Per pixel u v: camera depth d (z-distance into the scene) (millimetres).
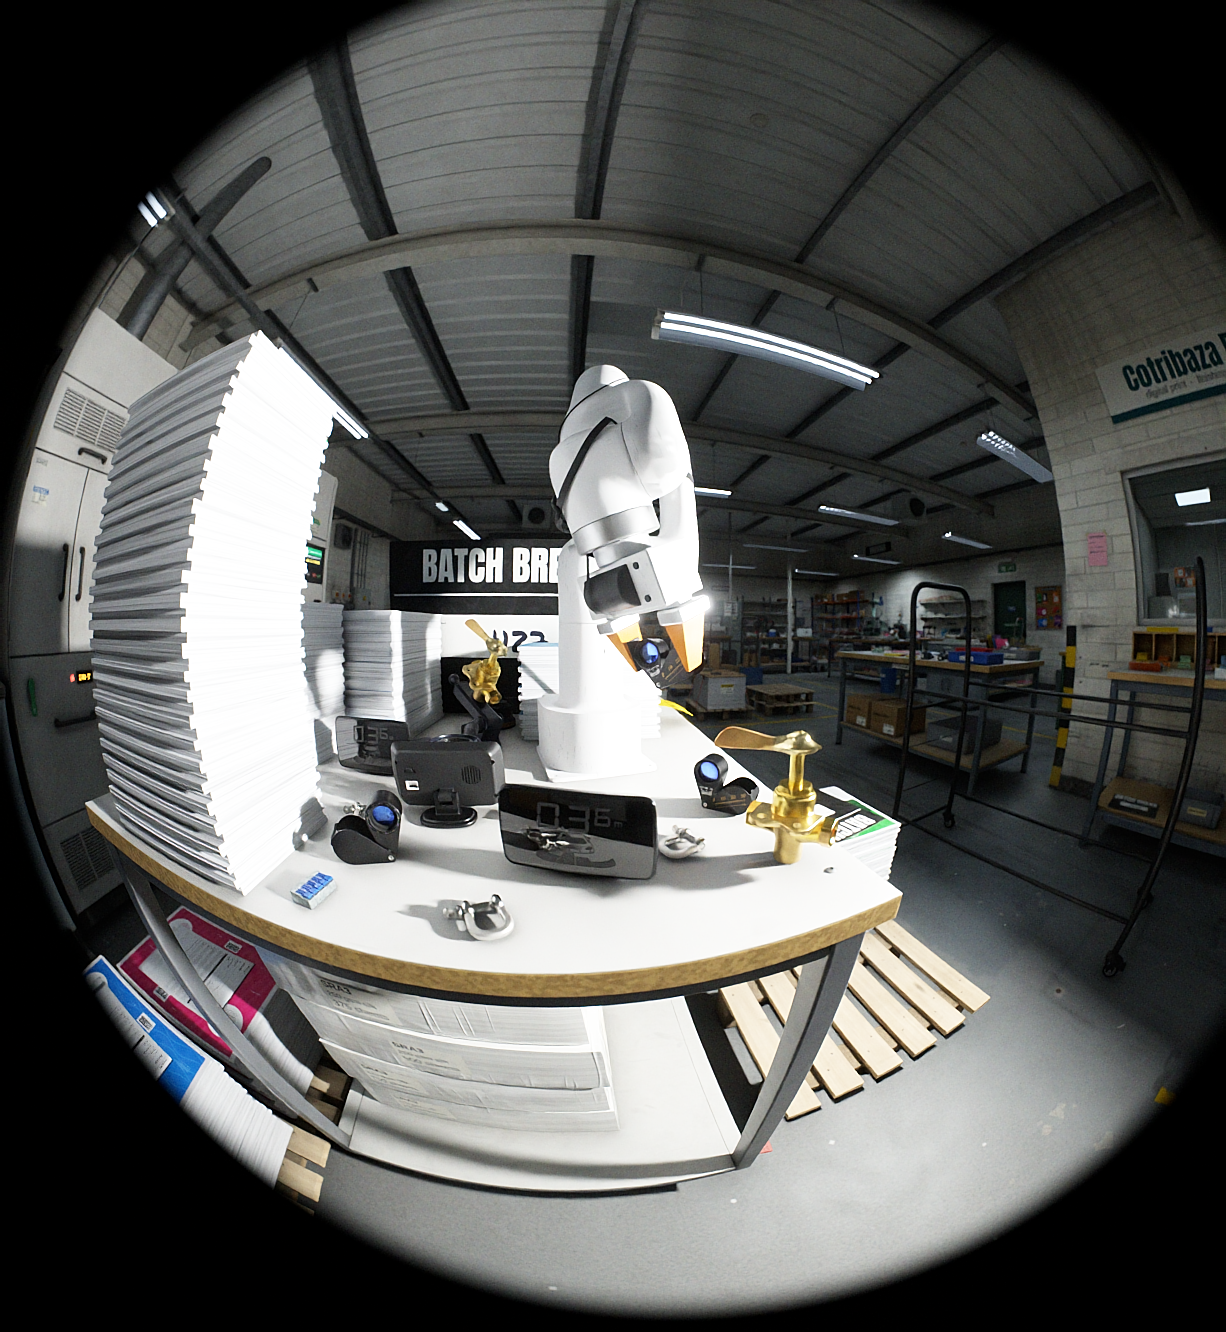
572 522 317
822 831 232
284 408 154
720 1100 359
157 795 80
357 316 1954
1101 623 1449
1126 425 1032
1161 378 642
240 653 148
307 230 815
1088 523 1489
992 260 1321
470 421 3932
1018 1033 359
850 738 3480
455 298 2183
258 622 167
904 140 674
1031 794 1703
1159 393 702
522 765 441
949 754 2151
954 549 7339
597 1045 284
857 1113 334
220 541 121
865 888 204
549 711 429
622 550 322
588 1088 276
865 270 1932
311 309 1595
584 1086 269
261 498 155
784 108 693
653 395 315
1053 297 1163
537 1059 257
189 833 86
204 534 106
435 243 1363
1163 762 903
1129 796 943
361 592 5074
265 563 169
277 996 232
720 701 4368
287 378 146
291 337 1749
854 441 4940
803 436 4998
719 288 2376
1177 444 702
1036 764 2129
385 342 2447
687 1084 402
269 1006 196
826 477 6459
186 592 98
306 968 199
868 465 5266
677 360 3445
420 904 169
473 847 248
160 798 80
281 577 190
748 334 1855
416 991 132
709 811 342
